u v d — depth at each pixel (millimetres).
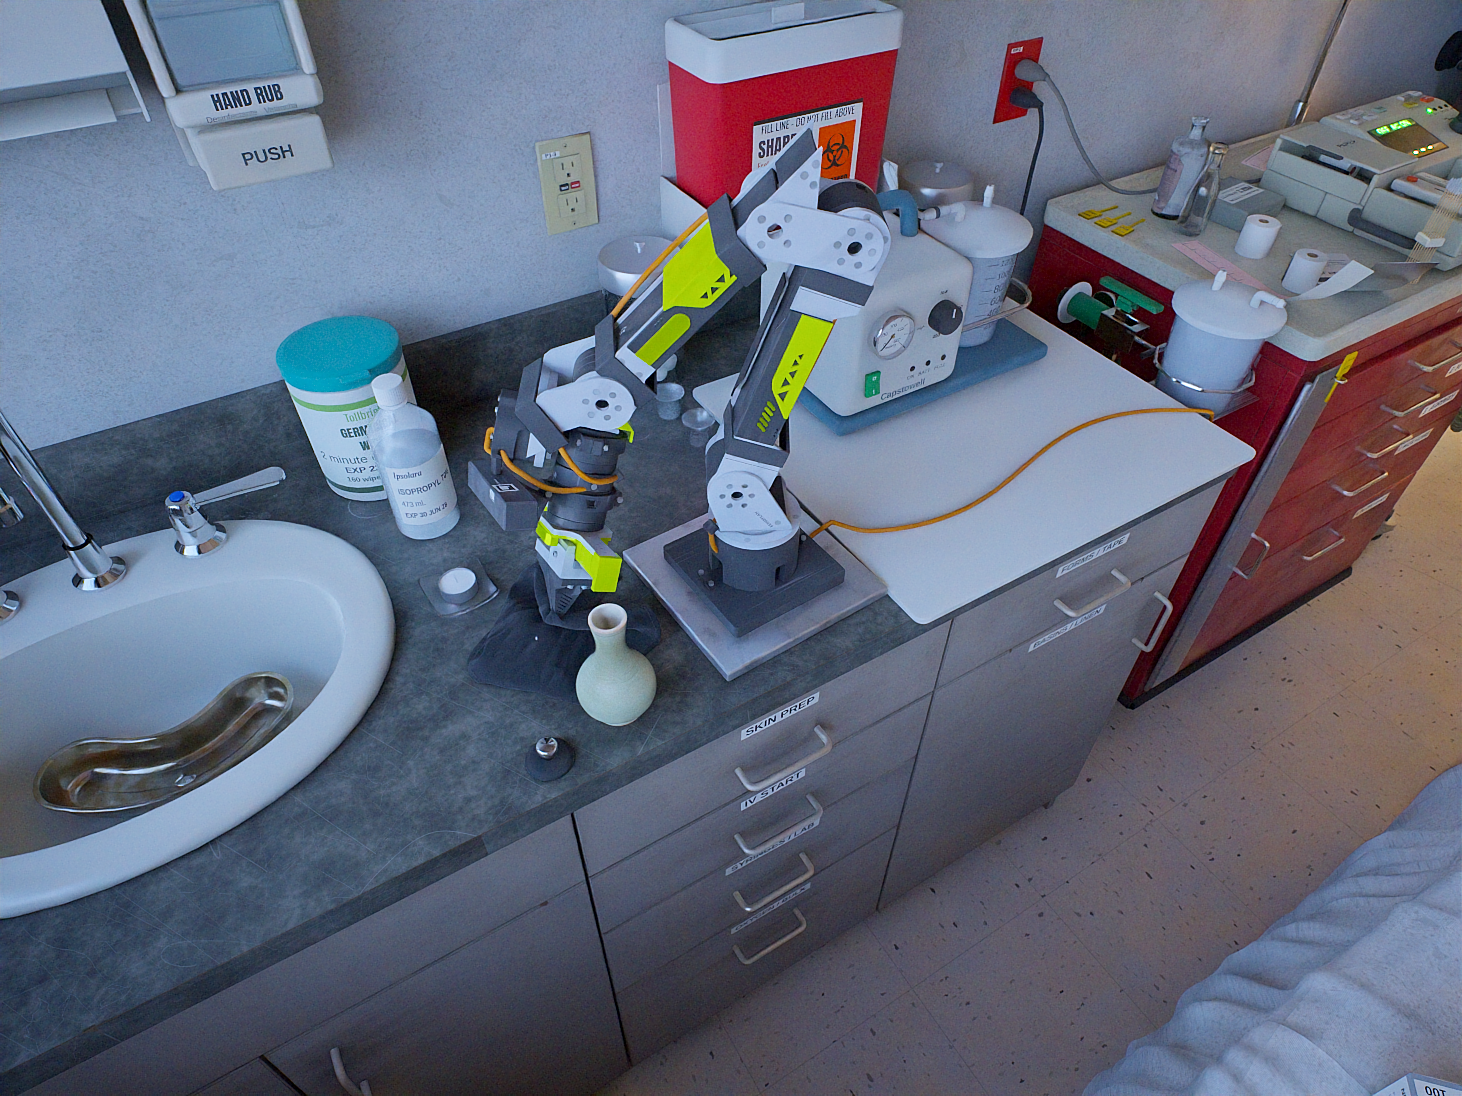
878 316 1041
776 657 914
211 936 713
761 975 1420
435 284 1114
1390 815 1782
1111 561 1149
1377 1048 865
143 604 947
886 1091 1437
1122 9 1429
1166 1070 968
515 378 1232
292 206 978
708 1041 1488
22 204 856
